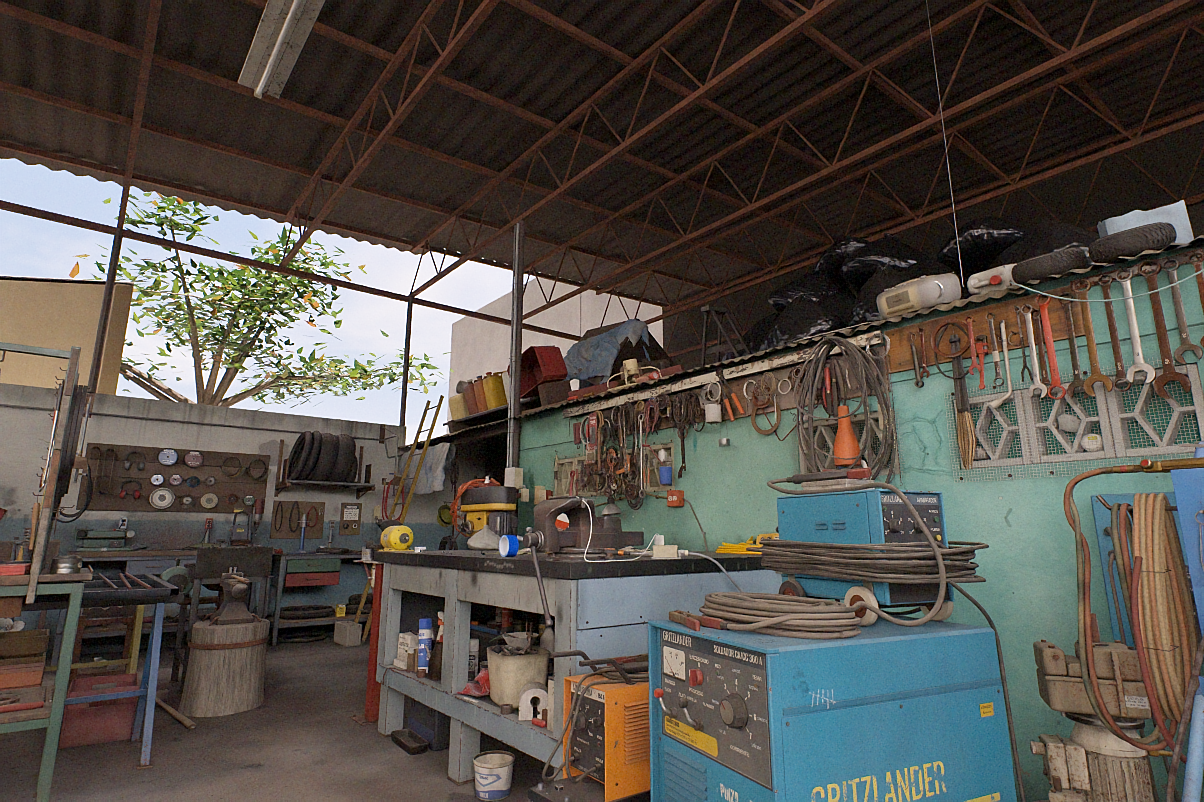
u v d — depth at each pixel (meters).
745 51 5.153
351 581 7.265
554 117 5.905
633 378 4.862
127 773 2.892
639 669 2.083
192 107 5.590
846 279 5.717
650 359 6.750
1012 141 6.550
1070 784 1.808
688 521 4.113
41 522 2.392
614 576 2.418
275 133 6.042
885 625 1.744
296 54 3.226
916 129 4.830
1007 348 2.782
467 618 2.984
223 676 3.871
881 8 4.750
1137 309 2.463
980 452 2.839
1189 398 2.392
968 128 6.322
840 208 7.948
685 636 1.698
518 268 6.096
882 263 5.363
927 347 3.052
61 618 5.232
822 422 3.464
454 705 2.846
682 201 7.588
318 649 6.013
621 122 6.029
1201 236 2.257
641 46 5.037
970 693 1.612
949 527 2.885
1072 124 6.305
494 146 6.345
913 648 1.562
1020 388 2.738
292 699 4.192
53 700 2.338
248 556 4.643
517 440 5.752
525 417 5.825
